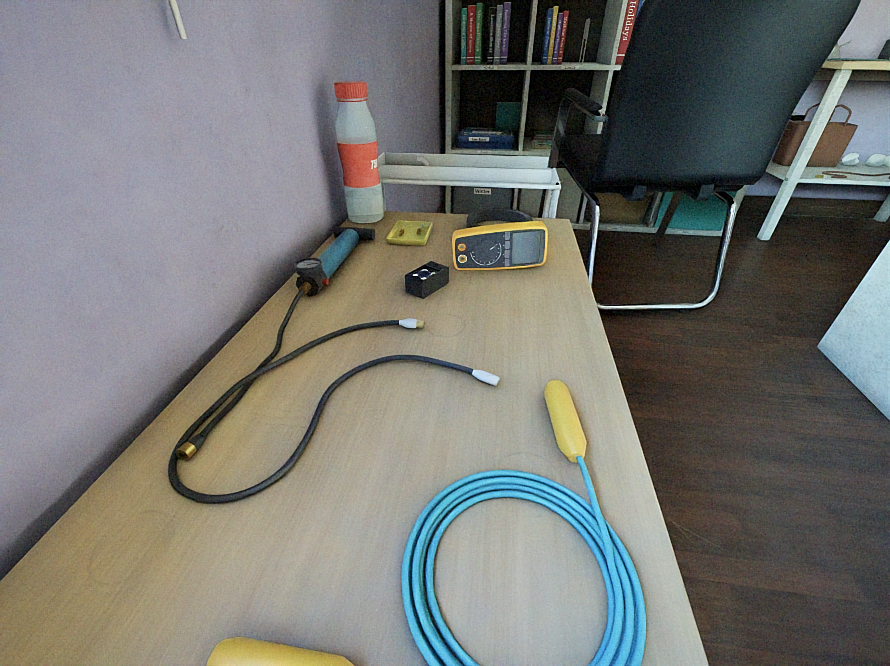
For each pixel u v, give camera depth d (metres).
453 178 0.834
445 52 1.765
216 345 0.487
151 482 0.322
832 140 1.923
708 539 0.795
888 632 0.664
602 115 1.149
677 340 1.329
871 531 0.803
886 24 1.787
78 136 0.309
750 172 1.230
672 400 1.106
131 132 0.353
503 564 0.269
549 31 1.692
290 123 0.611
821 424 1.032
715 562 0.759
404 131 1.293
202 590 0.257
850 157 1.995
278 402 0.394
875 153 2.072
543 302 0.543
